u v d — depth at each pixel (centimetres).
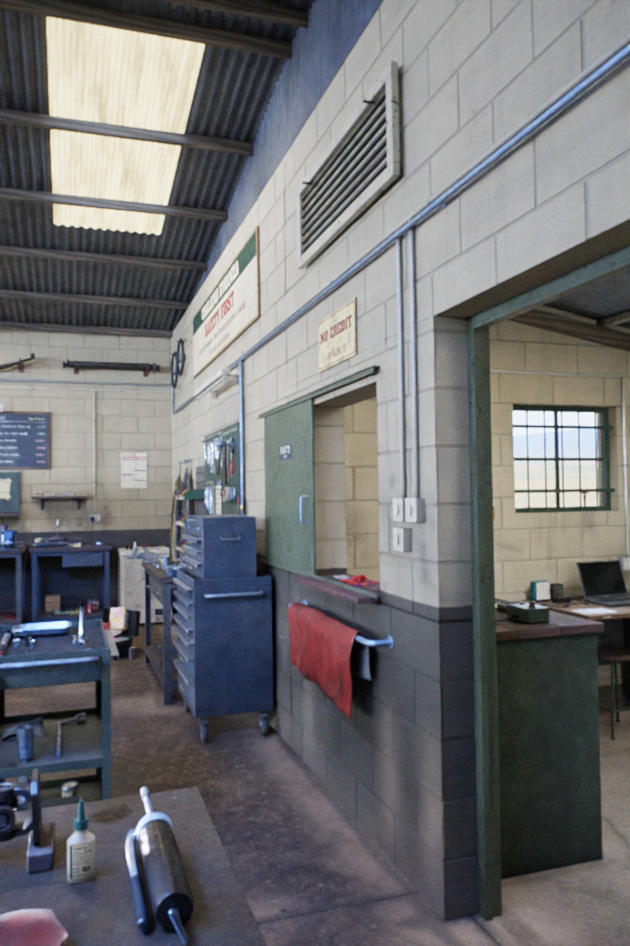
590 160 178.7
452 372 257.6
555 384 483.8
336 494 391.7
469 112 232.3
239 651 440.7
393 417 287.3
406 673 277.3
